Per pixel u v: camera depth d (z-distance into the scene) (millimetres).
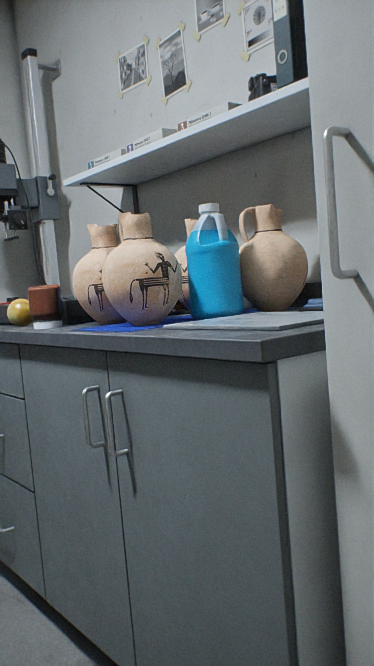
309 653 893
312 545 894
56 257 2408
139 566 1188
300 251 1352
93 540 1340
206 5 1678
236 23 1597
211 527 983
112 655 1332
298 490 873
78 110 2319
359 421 792
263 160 1578
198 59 1734
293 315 1120
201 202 1798
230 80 1640
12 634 1636
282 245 1333
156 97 1915
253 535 901
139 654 1231
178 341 958
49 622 1681
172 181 1899
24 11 2590
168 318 1476
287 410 856
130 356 1122
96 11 2135
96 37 2155
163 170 1847
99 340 1165
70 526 1431
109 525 1270
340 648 939
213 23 1665
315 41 776
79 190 2388
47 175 2379
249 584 922
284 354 836
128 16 1984
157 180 1963
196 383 969
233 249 1284
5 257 2675
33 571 1667
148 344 1028
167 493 1076
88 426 1221
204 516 995
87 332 1242
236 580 947
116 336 1111
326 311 814
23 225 2281
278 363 844
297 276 1345
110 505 1256
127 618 1255
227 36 1630
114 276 1237
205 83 1722
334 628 929
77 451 1352
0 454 1772
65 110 2402
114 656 1325
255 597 914
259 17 1528
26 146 2729
